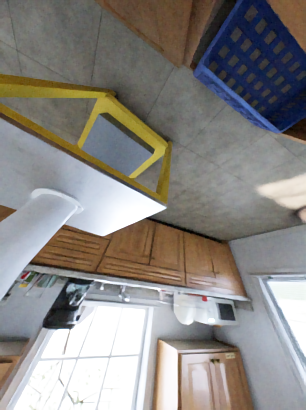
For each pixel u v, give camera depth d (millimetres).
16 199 364
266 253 1520
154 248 1272
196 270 1334
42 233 253
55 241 922
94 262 949
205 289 1256
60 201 301
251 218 1401
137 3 220
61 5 435
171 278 1155
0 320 925
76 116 726
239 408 984
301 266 1237
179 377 957
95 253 993
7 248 207
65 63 552
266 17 347
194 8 176
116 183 259
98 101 550
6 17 469
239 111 517
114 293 1342
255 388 1085
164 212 1499
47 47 519
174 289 1073
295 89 455
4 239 211
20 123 189
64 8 440
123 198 301
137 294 1416
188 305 1182
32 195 319
